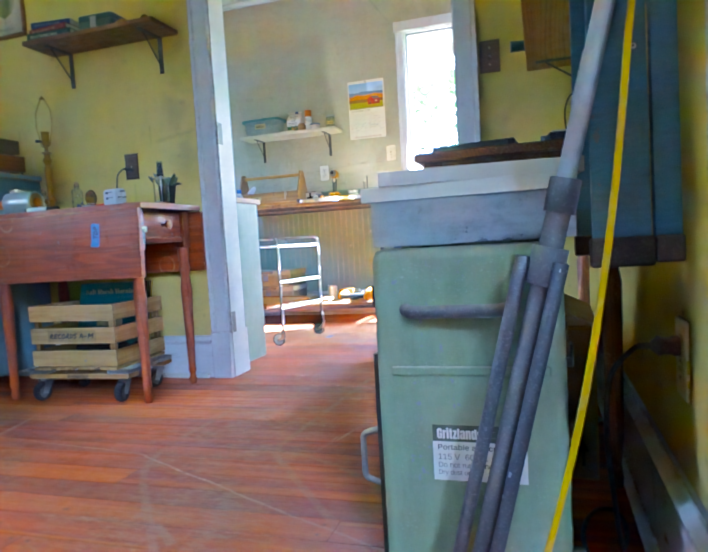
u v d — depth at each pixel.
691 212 0.806
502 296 0.823
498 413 0.838
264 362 2.955
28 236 2.313
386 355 0.879
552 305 0.684
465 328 0.841
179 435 1.859
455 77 2.261
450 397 0.856
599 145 0.815
